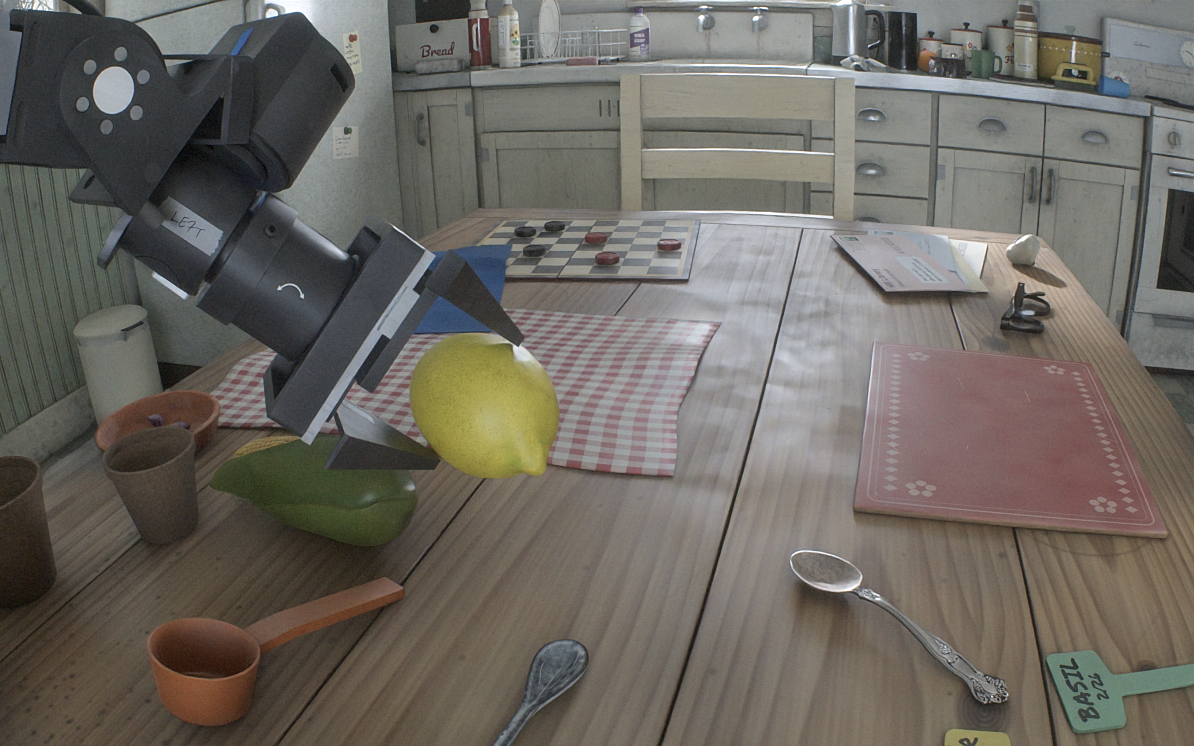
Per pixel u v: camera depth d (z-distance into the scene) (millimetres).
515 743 345
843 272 976
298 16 335
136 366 2211
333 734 346
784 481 546
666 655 397
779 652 394
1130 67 2534
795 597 434
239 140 320
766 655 393
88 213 2277
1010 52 2592
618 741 345
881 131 2445
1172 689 325
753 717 354
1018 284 865
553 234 1166
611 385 694
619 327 820
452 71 2845
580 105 2693
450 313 874
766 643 401
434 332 818
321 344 351
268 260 335
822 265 1004
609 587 451
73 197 308
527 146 2775
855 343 766
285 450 483
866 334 786
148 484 462
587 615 429
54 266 2161
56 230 2152
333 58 354
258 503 491
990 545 461
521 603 439
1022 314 769
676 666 390
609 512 521
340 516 459
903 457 555
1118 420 583
